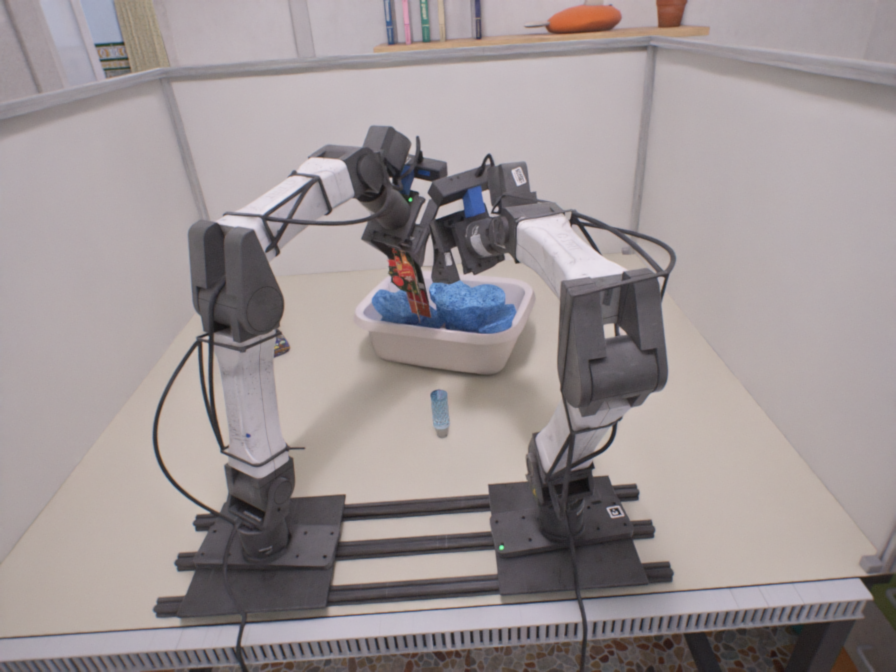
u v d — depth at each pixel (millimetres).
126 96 1281
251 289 633
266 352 696
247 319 637
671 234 1444
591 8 1604
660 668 1516
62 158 1051
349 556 818
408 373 1237
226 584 725
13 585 814
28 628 754
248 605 738
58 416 995
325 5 1732
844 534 812
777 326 995
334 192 742
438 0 1571
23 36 1657
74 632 745
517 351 1290
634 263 1676
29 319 942
